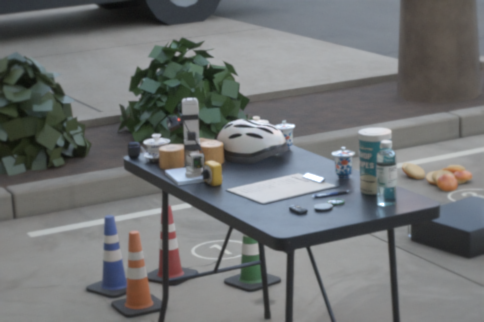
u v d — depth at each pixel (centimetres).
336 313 519.1
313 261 424.5
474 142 782.6
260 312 524.1
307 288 548.9
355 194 420.0
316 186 429.7
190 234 629.8
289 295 399.8
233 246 608.8
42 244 624.1
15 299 550.5
